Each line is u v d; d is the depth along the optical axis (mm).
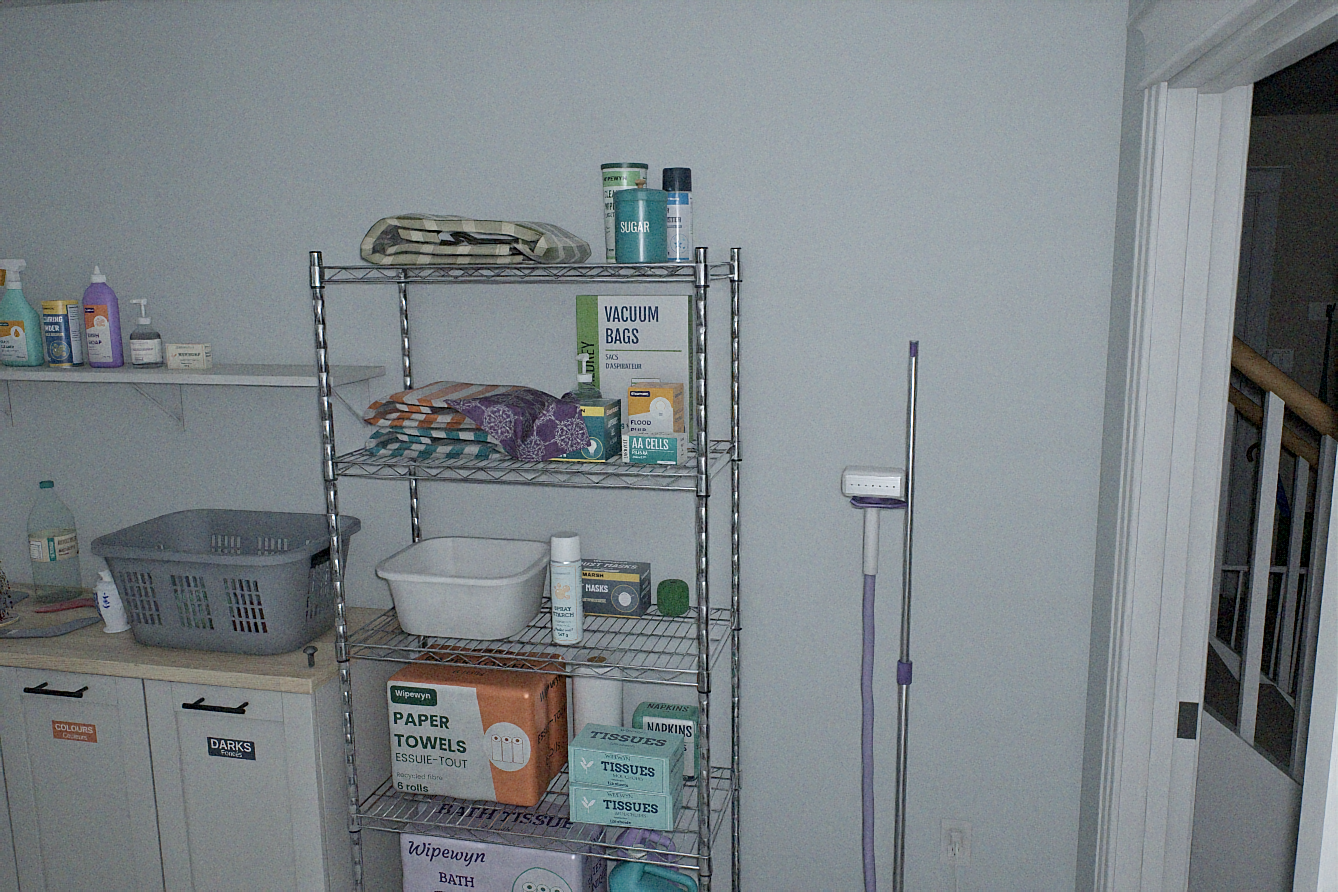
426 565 2519
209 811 2395
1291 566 3405
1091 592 2309
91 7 2612
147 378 2478
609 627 2583
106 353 2608
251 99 2557
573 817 2308
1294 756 2334
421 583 2275
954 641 2396
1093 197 2172
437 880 2459
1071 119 2156
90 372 2515
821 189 2291
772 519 2443
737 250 2311
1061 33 2133
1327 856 925
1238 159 1717
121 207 2689
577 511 2550
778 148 2297
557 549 2221
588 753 2287
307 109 2529
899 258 2279
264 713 2305
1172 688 1873
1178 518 1822
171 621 2410
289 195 2578
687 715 2457
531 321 2493
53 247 2755
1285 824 2329
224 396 2716
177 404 2747
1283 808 2324
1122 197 2099
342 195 2547
